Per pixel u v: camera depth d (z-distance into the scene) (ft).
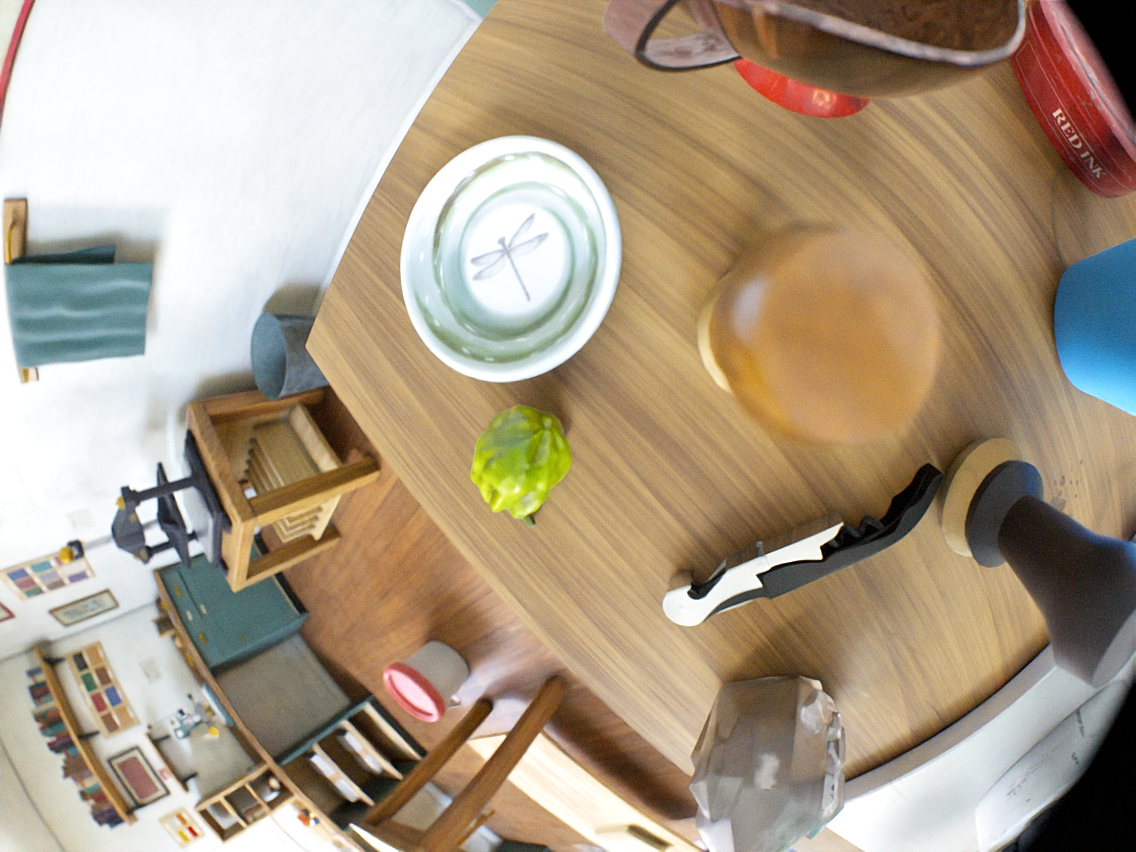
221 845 3.159
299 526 5.015
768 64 0.189
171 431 4.280
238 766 4.914
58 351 2.055
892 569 0.299
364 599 5.992
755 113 0.316
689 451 0.440
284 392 3.945
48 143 1.134
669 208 0.402
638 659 0.515
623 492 0.494
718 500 0.427
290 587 7.786
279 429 5.093
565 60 0.418
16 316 1.515
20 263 1.392
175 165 2.228
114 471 3.745
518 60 0.453
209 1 1.315
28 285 1.506
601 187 0.369
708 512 0.436
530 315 0.493
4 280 1.371
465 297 0.539
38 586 3.070
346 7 2.097
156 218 2.428
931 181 0.211
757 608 0.408
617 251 0.376
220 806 3.860
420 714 4.455
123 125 1.593
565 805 3.518
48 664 3.271
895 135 0.222
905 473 0.289
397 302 0.651
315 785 5.490
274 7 1.716
